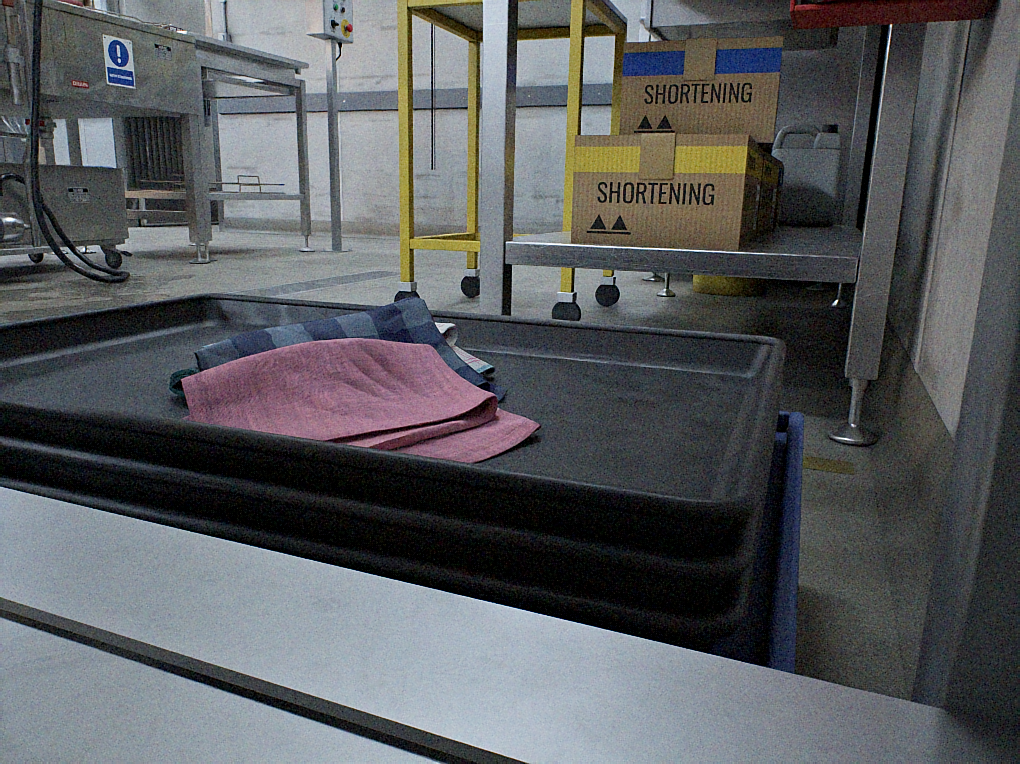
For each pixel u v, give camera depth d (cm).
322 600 14.2
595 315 214.5
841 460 98.3
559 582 32.7
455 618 13.7
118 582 14.7
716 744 10.7
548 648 12.9
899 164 96.0
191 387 45.5
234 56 365.5
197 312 82.0
